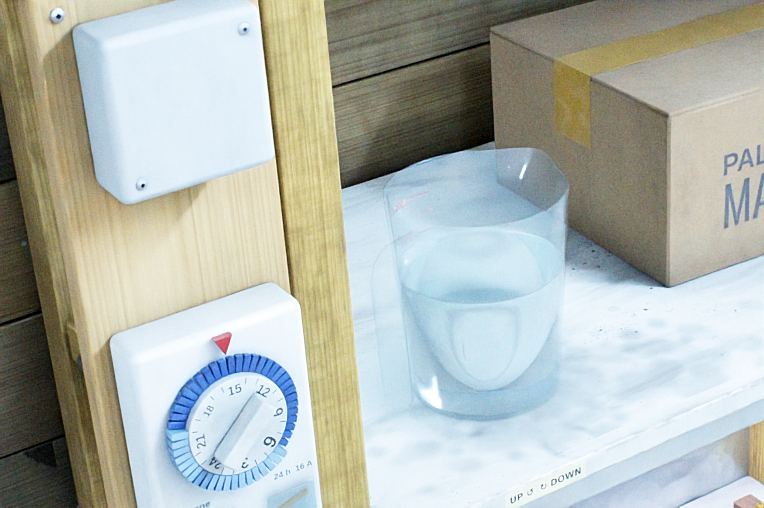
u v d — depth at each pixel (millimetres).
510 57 1333
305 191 850
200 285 834
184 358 805
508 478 1021
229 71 757
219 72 755
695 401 1083
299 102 829
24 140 1216
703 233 1218
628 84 1215
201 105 756
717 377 1108
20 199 1287
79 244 789
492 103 1501
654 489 1788
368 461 1049
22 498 1386
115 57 725
